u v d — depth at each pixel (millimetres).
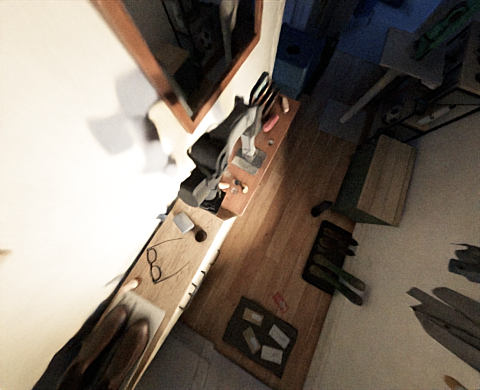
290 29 1098
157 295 504
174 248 543
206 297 1354
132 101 275
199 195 264
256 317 1307
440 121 1223
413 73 1016
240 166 810
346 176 1577
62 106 198
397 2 2432
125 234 432
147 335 461
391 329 871
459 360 619
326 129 1816
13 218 206
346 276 1133
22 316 278
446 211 899
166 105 348
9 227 206
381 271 1082
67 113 205
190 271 524
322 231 1509
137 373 450
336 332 1176
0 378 296
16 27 145
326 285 1383
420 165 1199
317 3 1257
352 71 2083
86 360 400
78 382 421
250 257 1445
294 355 1250
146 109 308
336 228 1518
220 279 1393
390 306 930
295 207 1576
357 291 1179
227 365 1176
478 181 831
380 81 1294
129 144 310
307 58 1013
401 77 2056
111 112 253
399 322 853
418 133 1370
